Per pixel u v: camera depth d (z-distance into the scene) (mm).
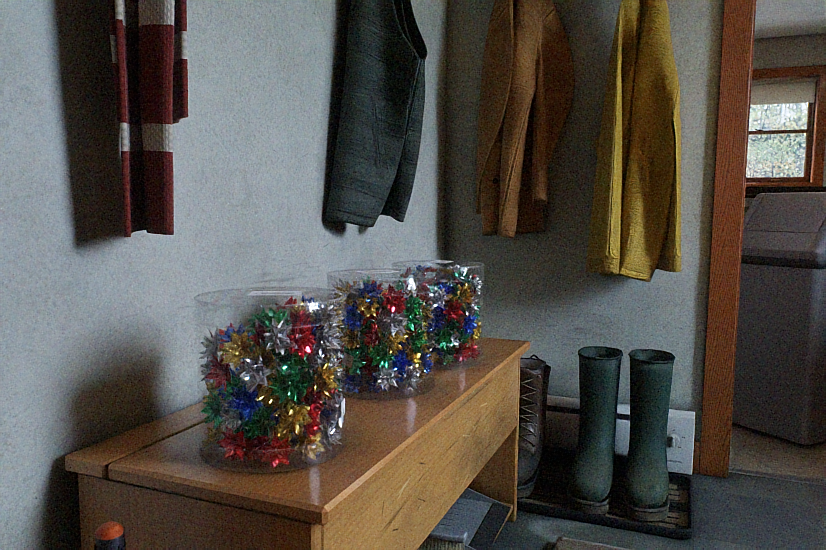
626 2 1827
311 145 1420
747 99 1828
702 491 1852
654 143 1828
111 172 934
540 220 2017
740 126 1841
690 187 1920
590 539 1578
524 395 1874
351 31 1469
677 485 1874
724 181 1869
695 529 1632
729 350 1905
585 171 2028
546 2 1964
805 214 2245
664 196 1823
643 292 1997
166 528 817
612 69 1808
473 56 2128
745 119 1835
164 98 858
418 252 2013
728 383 1915
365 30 1460
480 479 1685
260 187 1258
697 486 1886
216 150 1137
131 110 889
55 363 865
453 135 2178
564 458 2024
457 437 1197
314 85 1420
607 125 1826
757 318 2303
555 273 2093
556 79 1999
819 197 2252
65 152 864
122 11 848
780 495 1830
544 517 1689
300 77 1368
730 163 1859
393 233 1836
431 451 1074
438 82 2102
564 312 2094
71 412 891
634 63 1842
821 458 2107
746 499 1803
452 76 2161
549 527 1636
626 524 1619
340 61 1518
